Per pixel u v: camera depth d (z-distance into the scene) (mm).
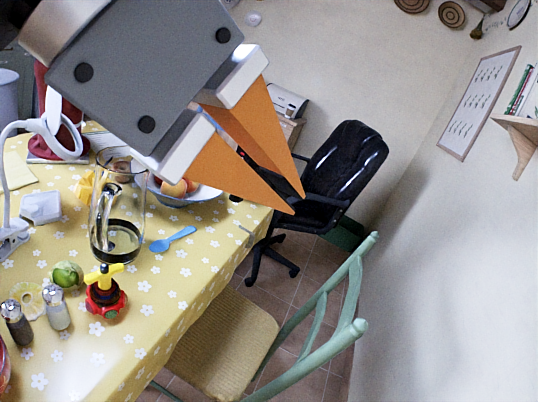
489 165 956
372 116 2208
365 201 2489
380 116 2186
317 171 1737
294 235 2290
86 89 66
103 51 65
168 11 74
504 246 674
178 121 104
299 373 444
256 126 129
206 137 106
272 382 501
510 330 490
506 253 651
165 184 663
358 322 373
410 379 765
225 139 2242
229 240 696
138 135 85
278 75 2327
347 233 2330
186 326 539
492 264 695
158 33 75
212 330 776
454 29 1709
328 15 2002
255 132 130
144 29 71
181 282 518
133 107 80
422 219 1438
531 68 598
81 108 68
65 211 517
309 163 1796
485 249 767
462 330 674
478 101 1262
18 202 459
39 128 347
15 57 1345
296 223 1469
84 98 67
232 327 813
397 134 2191
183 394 902
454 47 1767
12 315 231
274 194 161
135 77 76
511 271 594
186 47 84
